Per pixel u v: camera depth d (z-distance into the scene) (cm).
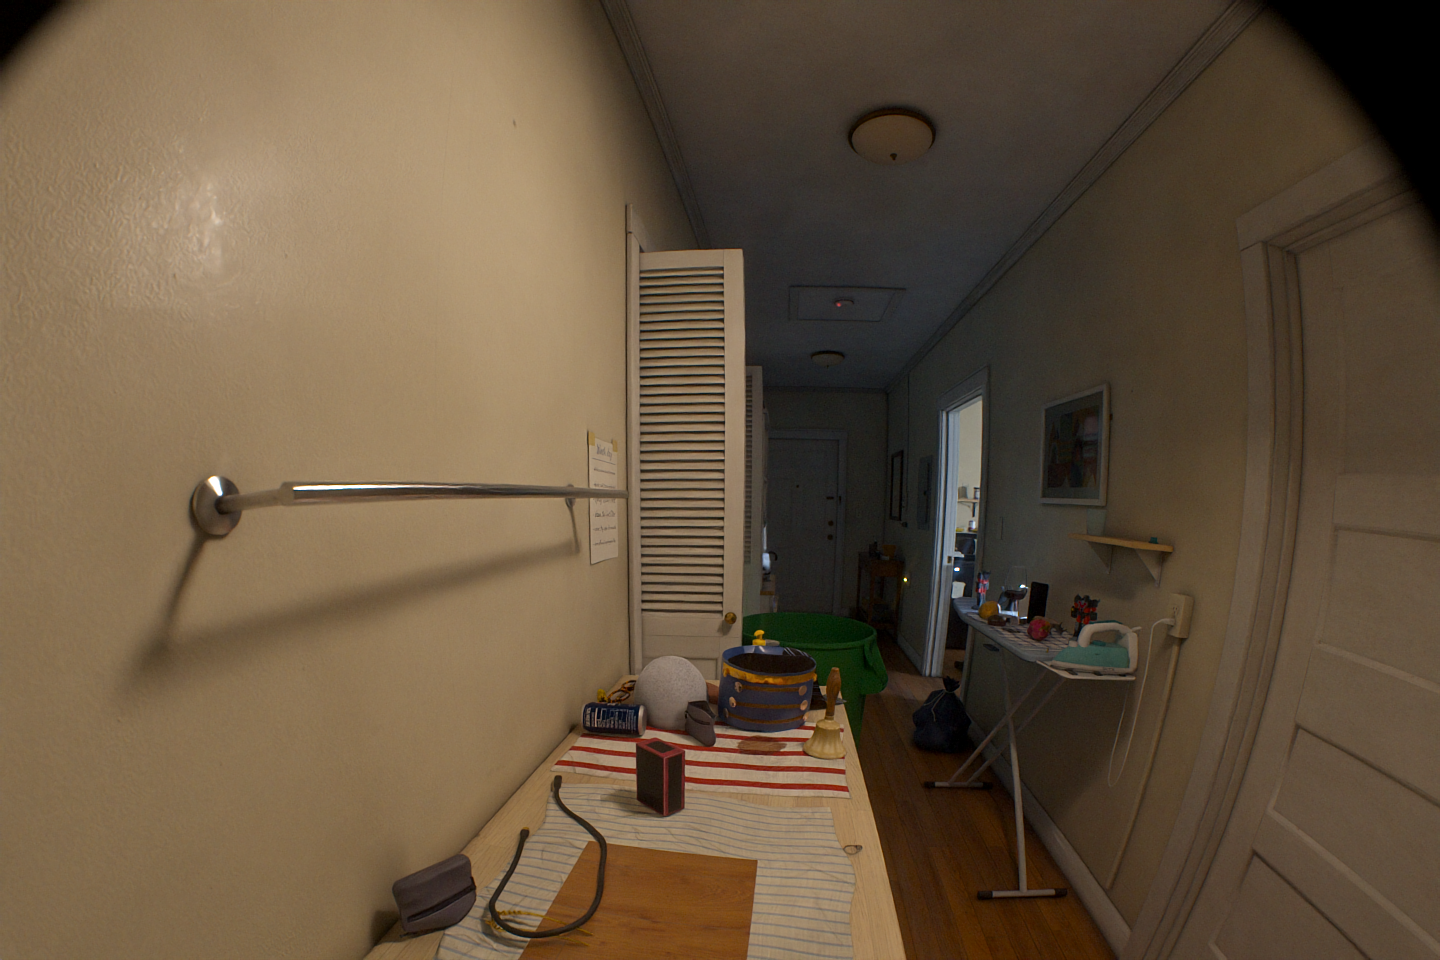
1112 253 134.7
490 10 51.6
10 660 19.4
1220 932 96.7
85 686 24.2
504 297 71.9
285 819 41.0
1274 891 81.9
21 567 19.9
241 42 23.3
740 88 125.3
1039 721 213.0
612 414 126.3
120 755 26.5
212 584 33.9
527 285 78.2
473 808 73.5
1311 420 75.1
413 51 41.3
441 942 52.4
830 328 369.5
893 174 165.2
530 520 88.0
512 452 80.0
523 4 58.7
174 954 28.6
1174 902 110.9
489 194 63.2
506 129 63.6
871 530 606.3
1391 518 56.8
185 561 31.4
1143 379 132.0
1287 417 79.3
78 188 17.5
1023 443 231.1
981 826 210.3
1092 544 161.3
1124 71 82.3
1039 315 198.4
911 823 217.7
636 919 57.4
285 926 39.8
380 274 46.8
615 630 138.7
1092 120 106.8
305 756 43.8
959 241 210.9
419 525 59.4
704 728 102.6
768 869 66.2
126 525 26.5
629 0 89.8
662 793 78.0
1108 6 63.7
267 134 29.2
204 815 33.0
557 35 71.8
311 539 43.6
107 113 17.0
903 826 216.0
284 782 41.2
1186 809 110.6
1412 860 47.5
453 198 55.7
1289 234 63.2
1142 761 136.3
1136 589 145.0
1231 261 83.4
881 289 282.4
